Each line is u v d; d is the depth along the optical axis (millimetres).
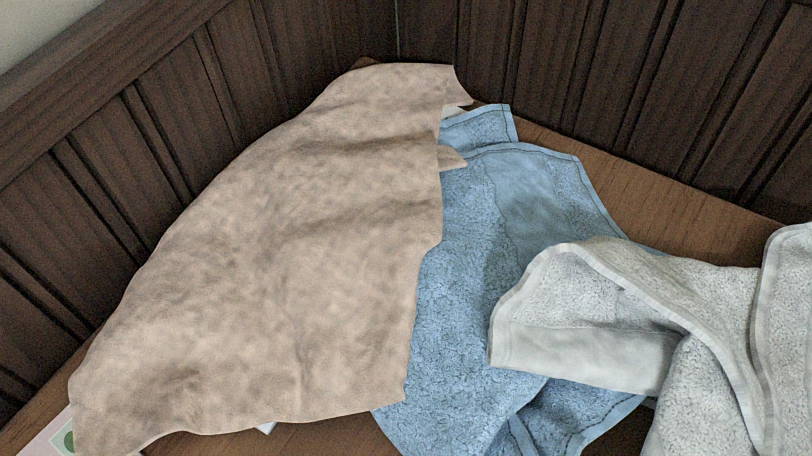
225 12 354
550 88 483
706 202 394
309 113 428
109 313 378
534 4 434
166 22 312
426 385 298
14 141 267
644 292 267
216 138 396
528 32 455
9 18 259
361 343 316
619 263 280
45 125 277
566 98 490
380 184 355
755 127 409
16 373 335
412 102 428
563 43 445
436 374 298
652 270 293
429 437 289
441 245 328
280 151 398
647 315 305
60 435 318
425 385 298
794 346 320
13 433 322
